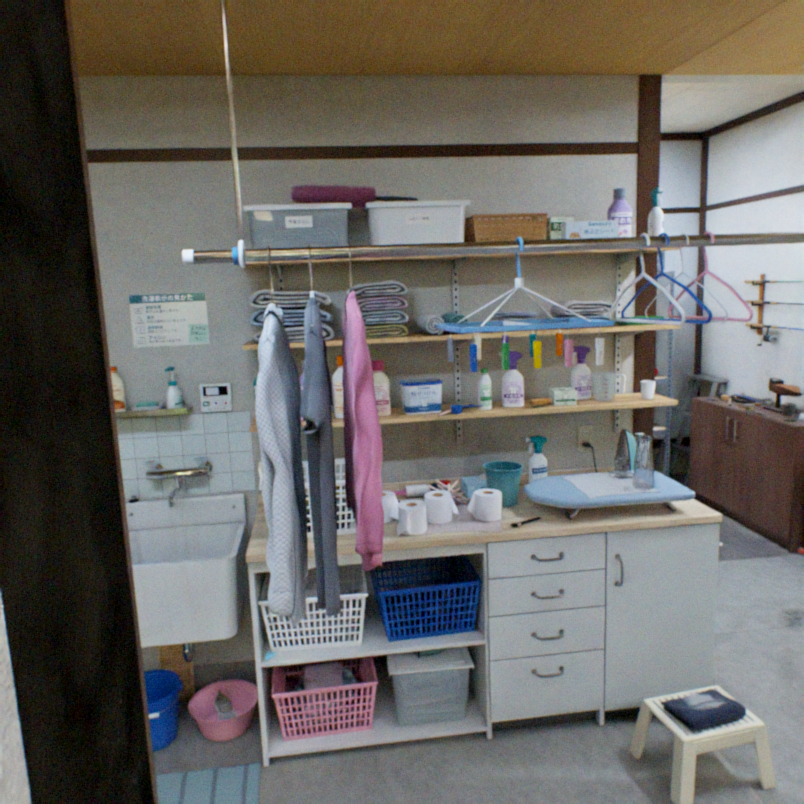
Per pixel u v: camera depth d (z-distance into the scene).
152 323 2.729
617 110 2.834
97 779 0.264
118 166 2.622
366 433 1.417
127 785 0.301
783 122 4.624
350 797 2.339
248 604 2.973
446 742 2.601
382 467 2.951
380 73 2.669
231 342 2.783
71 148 0.278
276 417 1.398
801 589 3.739
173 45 2.285
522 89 2.771
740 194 5.128
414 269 2.832
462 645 2.538
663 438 5.961
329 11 2.057
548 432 3.024
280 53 2.402
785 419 4.271
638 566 2.553
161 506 2.810
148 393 2.773
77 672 0.250
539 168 2.831
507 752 2.532
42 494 0.229
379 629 2.653
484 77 2.744
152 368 2.760
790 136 4.566
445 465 2.987
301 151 2.695
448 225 2.584
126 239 2.668
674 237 1.658
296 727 2.559
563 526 2.494
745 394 5.211
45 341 0.239
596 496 2.555
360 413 1.407
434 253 1.589
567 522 2.534
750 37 2.428
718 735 2.253
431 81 2.720
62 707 0.235
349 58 2.482
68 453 0.254
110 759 0.281
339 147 2.712
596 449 3.067
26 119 0.234
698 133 5.550
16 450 0.211
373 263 2.806
